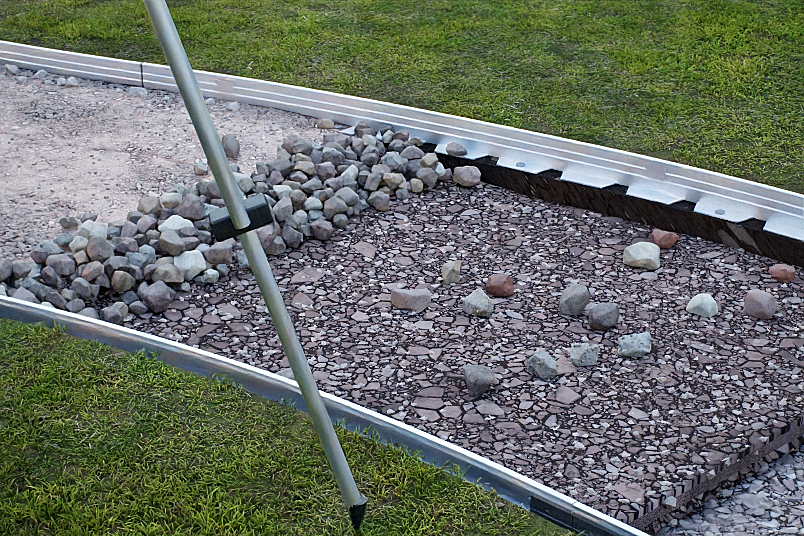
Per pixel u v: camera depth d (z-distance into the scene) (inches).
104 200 137.27
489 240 135.63
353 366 115.93
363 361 116.71
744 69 159.04
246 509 90.38
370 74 158.16
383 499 91.63
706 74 158.84
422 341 119.46
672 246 134.49
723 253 133.24
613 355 117.52
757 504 104.54
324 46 166.89
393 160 143.87
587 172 142.35
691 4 180.91
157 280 125.05
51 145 147.91
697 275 129.69
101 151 146.64
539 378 114.47
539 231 137.25
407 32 170.42
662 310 124.05
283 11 177.87
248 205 79.77
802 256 130.56
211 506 90.96
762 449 107.54
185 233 129.78
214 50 164.66
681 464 104.37
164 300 122.41
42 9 177.30
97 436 97.53
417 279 128.84
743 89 155.08
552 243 135.20
